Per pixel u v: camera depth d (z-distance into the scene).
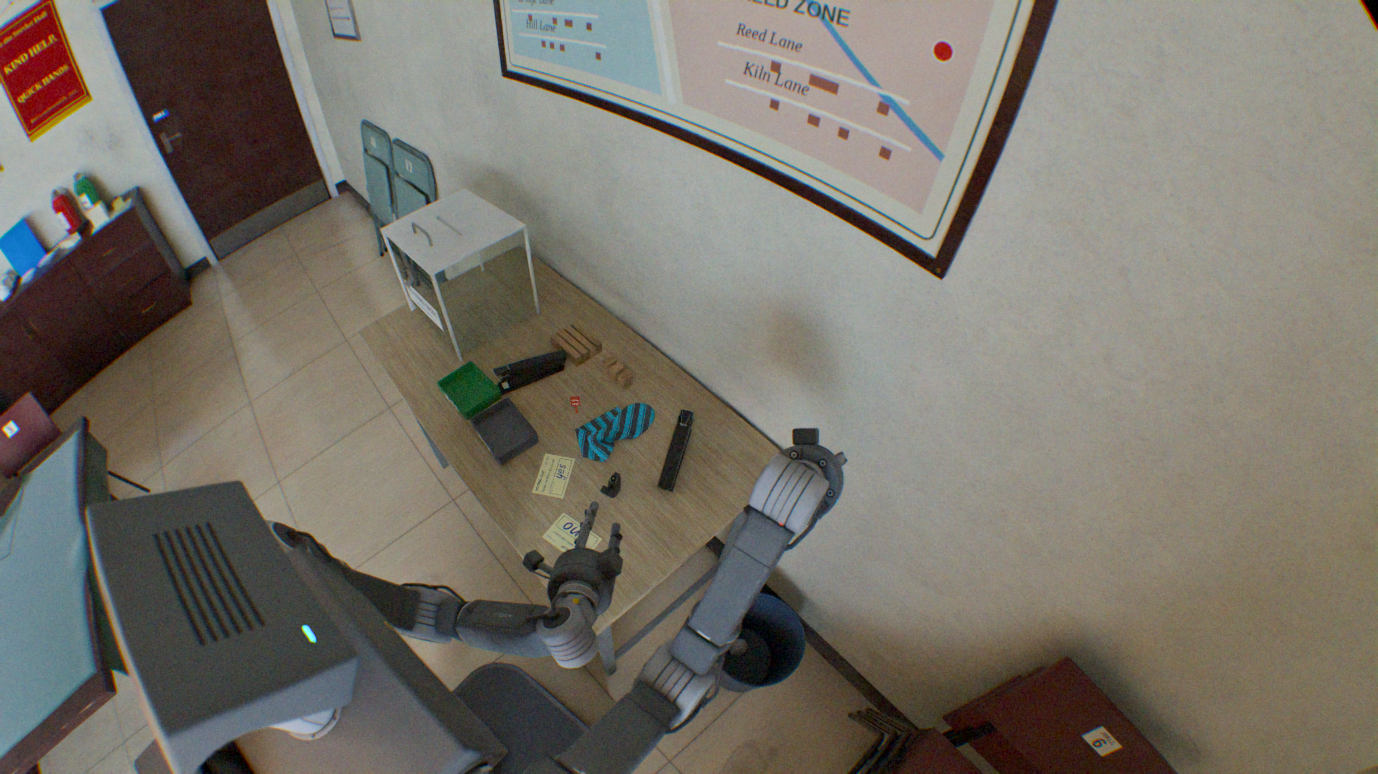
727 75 0.672
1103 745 0.586
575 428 1.166
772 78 0.620
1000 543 0.768
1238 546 0.380
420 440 2.043
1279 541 0.320
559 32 0.860
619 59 0.804
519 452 1.119
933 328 0.678
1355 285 0.157
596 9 0.755
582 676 1.538
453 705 0.499
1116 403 0.487
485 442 1.109
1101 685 0.676
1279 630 0.332
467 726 0.459
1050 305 0.508
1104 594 0.613
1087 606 0.652
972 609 0.902
